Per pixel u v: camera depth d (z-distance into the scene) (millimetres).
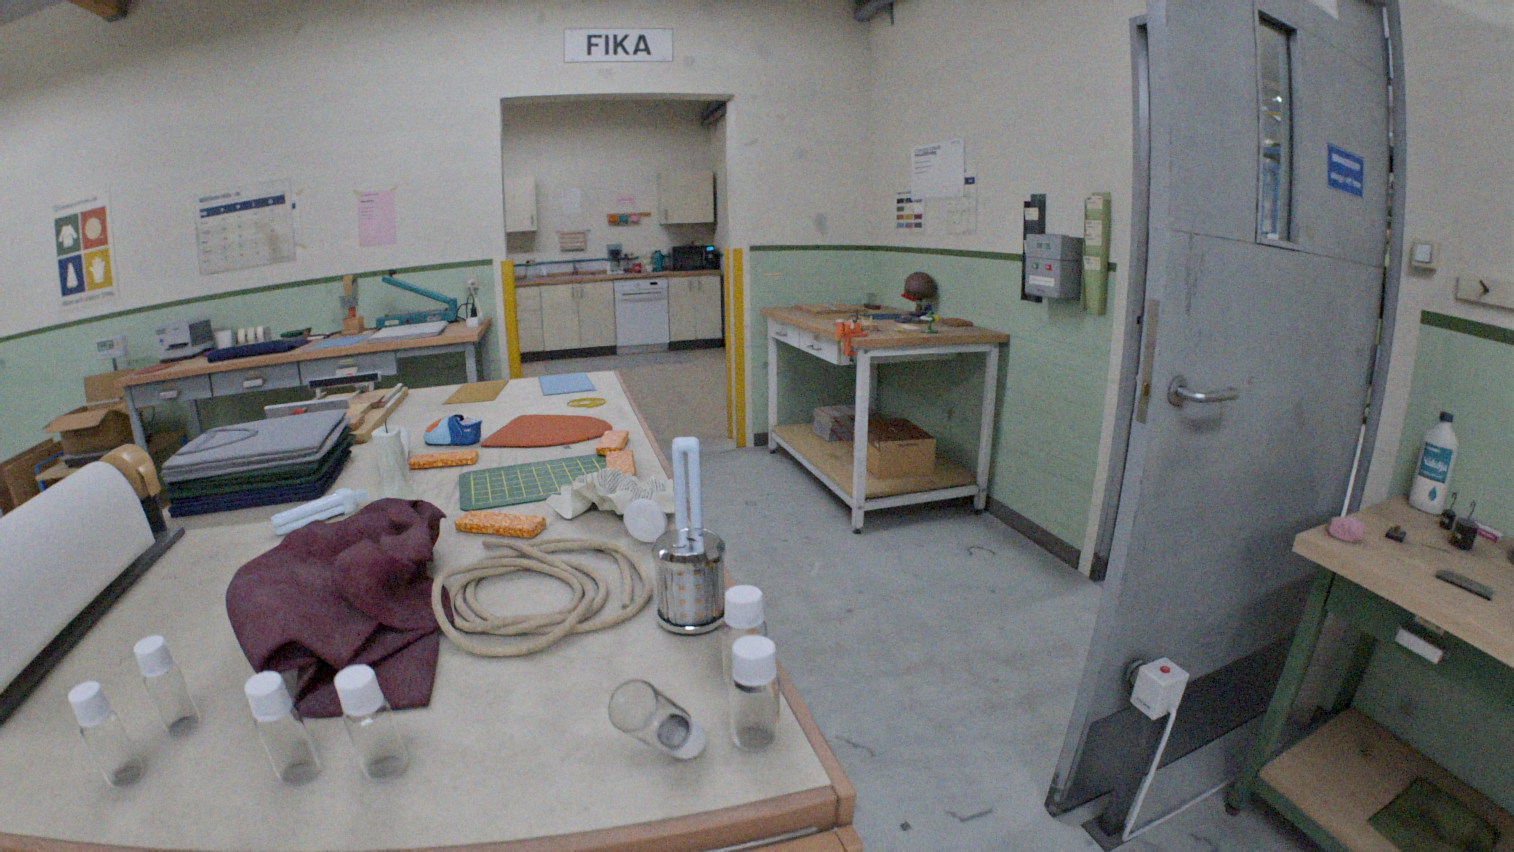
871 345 2673
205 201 2883
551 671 568
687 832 401
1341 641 1397
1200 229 984
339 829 371
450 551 795
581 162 7284
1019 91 2492
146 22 2434
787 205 3819
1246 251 1031
